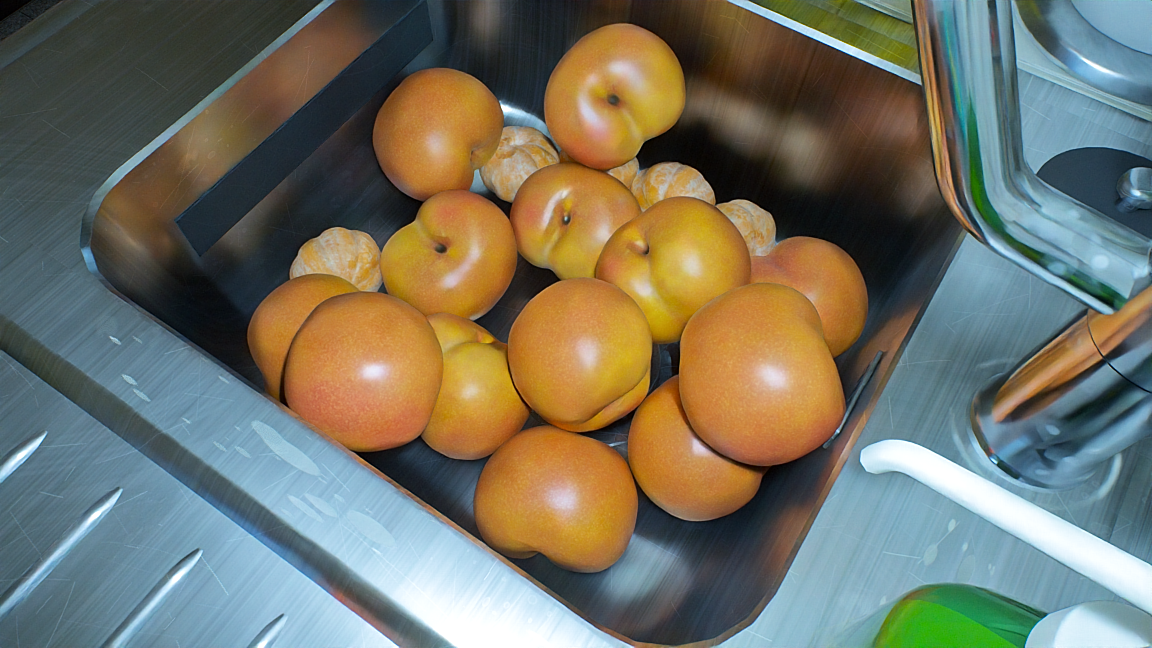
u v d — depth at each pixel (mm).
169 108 434
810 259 496
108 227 415
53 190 407
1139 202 385
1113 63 442
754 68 511
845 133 508
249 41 459
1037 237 265
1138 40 441
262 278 540
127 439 352
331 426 390
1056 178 412
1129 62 442
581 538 428
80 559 328
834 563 325
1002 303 385
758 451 385
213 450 344
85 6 469
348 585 320
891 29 470
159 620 317
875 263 550
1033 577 325
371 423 391
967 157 255
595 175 534
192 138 441
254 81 459
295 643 314
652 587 481
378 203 600
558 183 528
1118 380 275
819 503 339
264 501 334
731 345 379
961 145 253
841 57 472
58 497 340
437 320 484
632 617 471
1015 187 262
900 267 521
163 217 450
